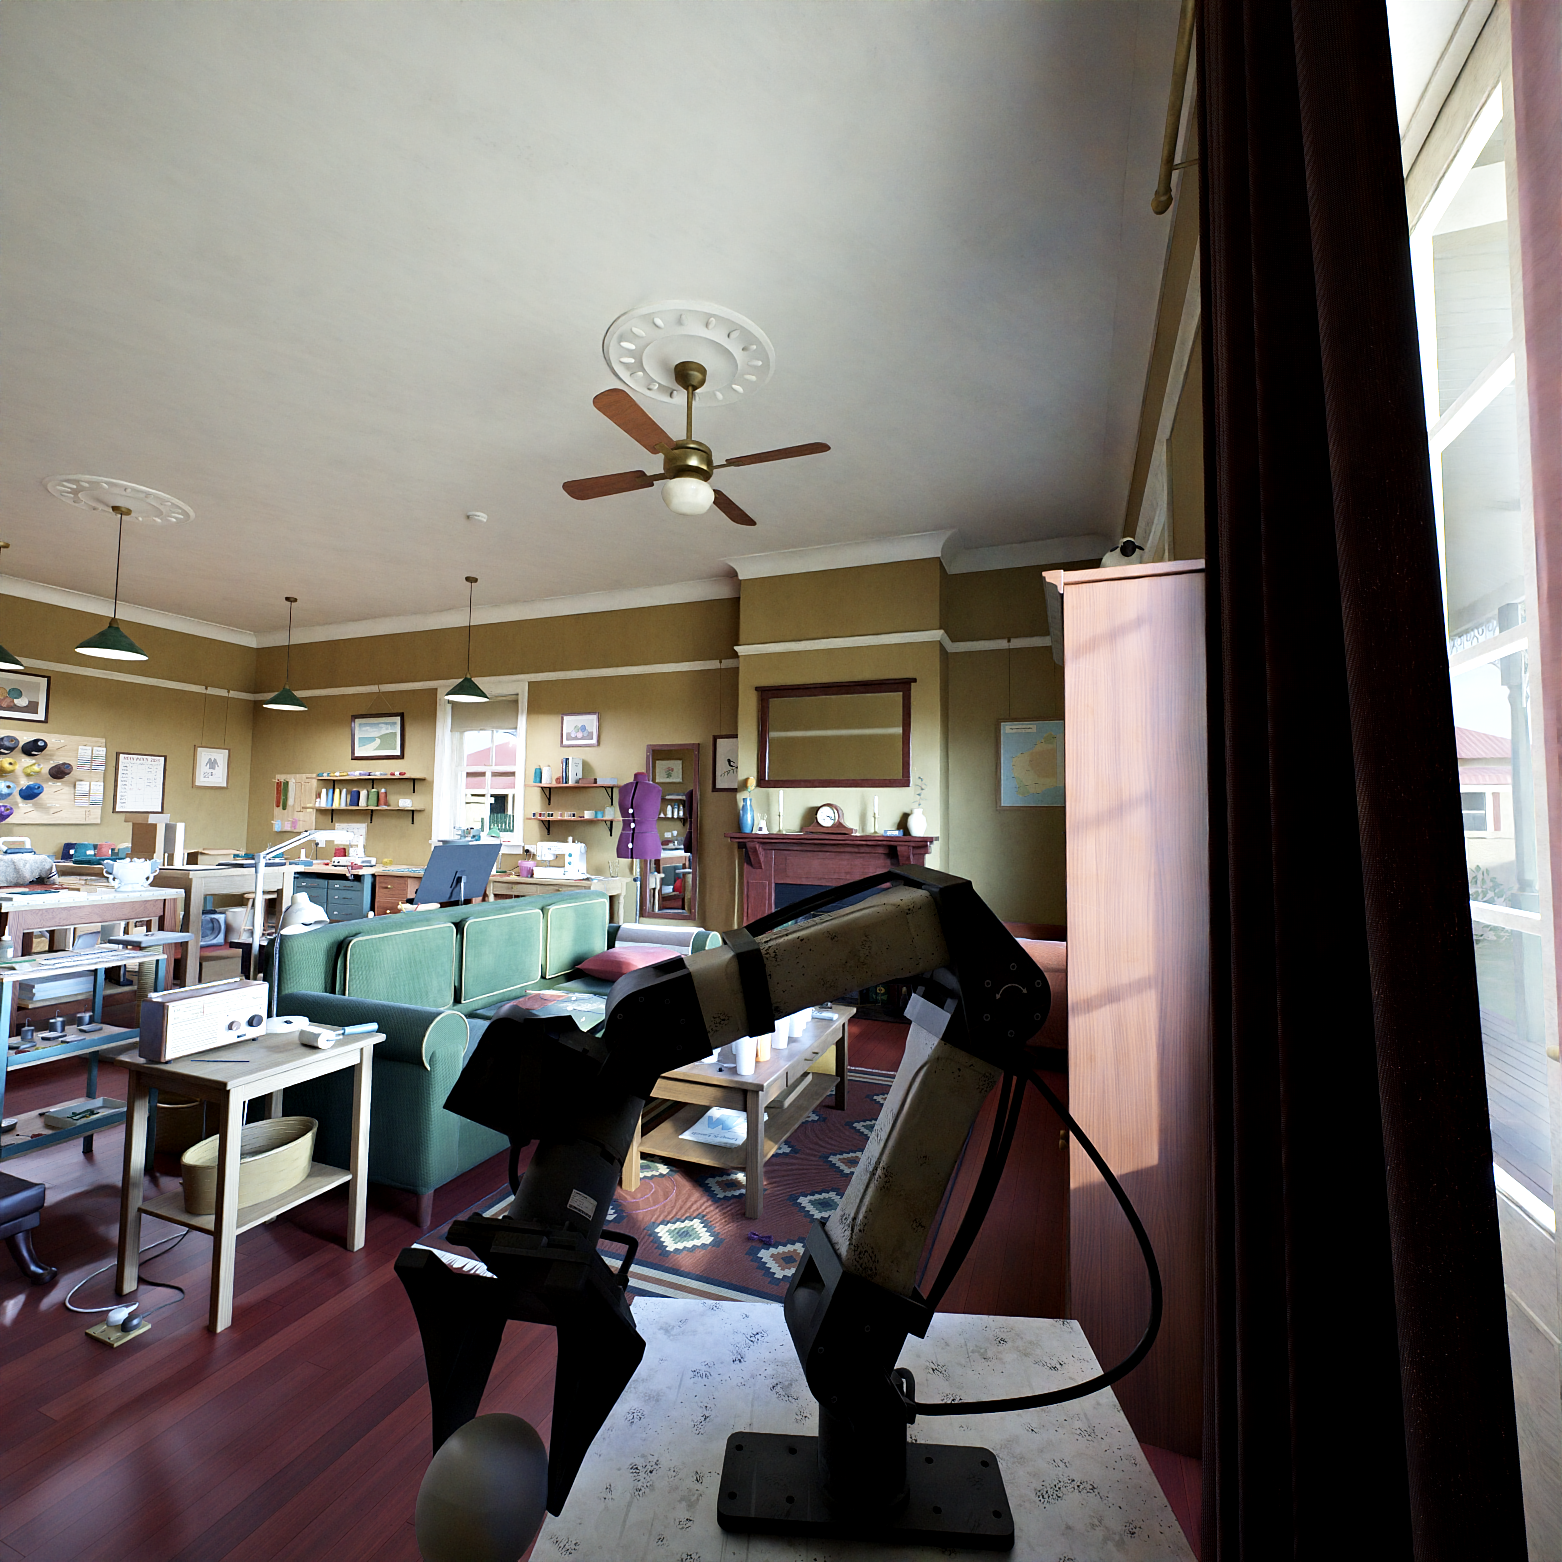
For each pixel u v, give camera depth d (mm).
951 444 3899
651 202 2391
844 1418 516
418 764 7342
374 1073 2289
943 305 2850
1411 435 519
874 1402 498
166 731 7481
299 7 1826
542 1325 1844
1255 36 640
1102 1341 1551
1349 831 589
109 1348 1747
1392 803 511
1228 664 675
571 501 4661
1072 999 1611
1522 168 511
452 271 2705
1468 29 1049
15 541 5477
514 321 2974
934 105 2055
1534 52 501
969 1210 527
